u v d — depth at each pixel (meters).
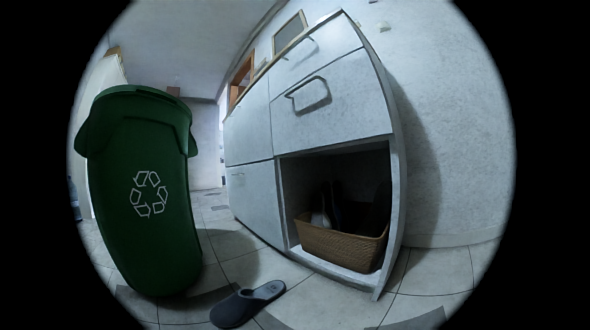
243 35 1.513
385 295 0.208
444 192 0.308
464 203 0.216
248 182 0.708
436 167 0.345
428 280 0.159
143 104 0.221
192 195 2.272
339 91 0.291
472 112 0.172
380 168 0.527
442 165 0.322
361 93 0.250
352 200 0.635
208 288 0.294
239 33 1.449
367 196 0.574
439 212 0.314
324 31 0.291
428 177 0.373
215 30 1.238
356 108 0.264
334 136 0.313
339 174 0.693
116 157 0.157
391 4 0.273
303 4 0.774
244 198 0.776
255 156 0.626
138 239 0.173
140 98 0.206
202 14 0.845
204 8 0.757
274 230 0.539
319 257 0.411
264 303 0.260
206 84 2.593
